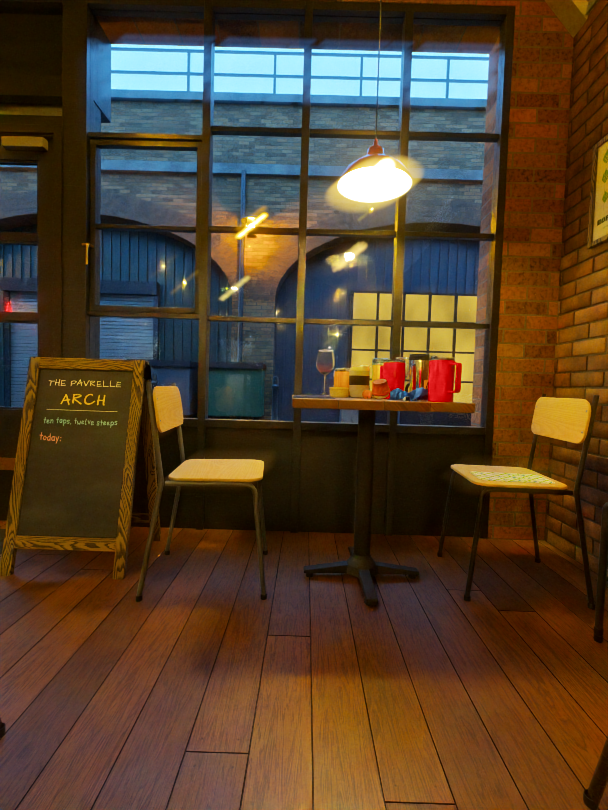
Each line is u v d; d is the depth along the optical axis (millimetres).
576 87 2025
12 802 754
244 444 2181
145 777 809
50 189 2136
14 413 2194
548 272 2110
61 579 1600
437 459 2180
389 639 1279
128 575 1650
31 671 1093
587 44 1952
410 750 887
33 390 1737
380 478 2186
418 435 2174
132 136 2109
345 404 1354
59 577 1616
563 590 1632
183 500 2197
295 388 2150
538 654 1227
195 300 2160
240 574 1688
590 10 1926
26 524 1655
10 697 1002
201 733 915
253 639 1258
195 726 933
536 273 2111
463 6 2053
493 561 1892
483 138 2104
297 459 2168
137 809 748
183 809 750
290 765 844
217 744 888
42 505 1667
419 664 1166
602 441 1770
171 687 1050
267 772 827
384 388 1552
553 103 2070
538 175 2087
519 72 2063
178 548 1934
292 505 2180
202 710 979
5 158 2130
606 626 1386
